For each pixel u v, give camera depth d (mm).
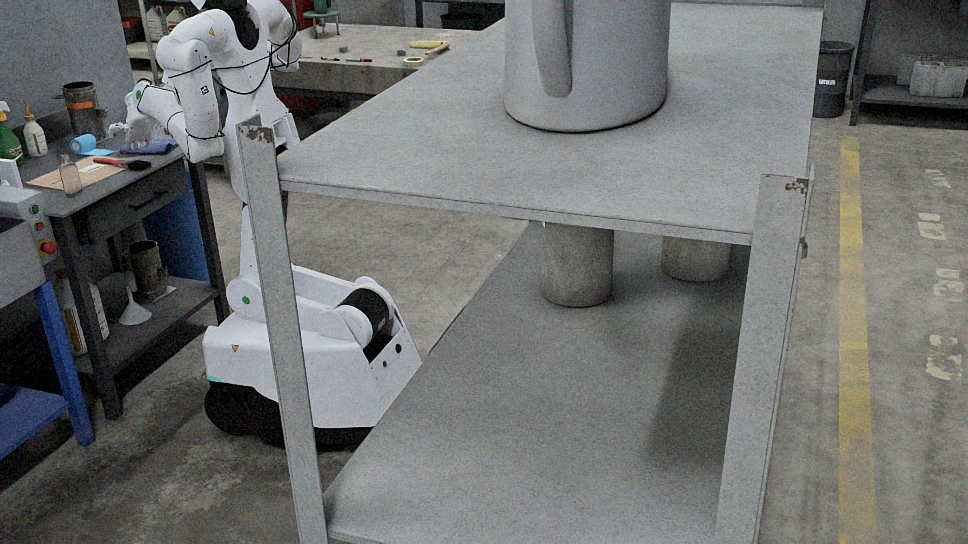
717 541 702
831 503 2616
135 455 2887
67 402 2850
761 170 680
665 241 1301
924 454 2806
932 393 3097
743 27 1135
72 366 2819
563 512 870
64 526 2602
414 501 889
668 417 1003
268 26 2642
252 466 2822
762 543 2478
